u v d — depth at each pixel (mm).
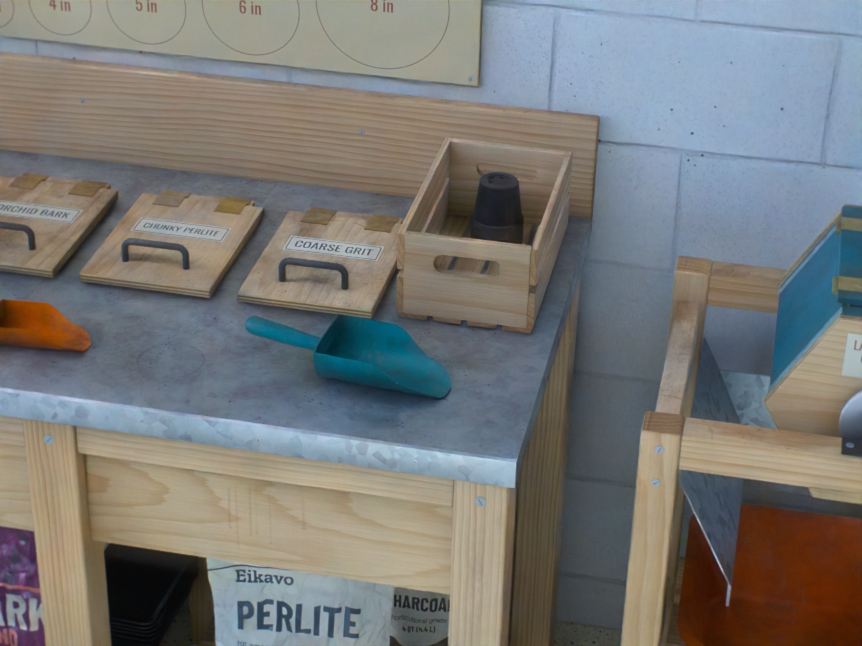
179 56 2871
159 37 2849
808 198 2768
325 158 2876
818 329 2336
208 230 2720
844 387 2315
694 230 2832
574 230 2792
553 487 2994
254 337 2496
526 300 2496
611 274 2898
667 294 2895
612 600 3205
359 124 2835
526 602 3119
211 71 2872
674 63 2709
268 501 2422
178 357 2446
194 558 3170
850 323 2270
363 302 2547
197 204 2793
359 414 2338
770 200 2782
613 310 2929
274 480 2377
